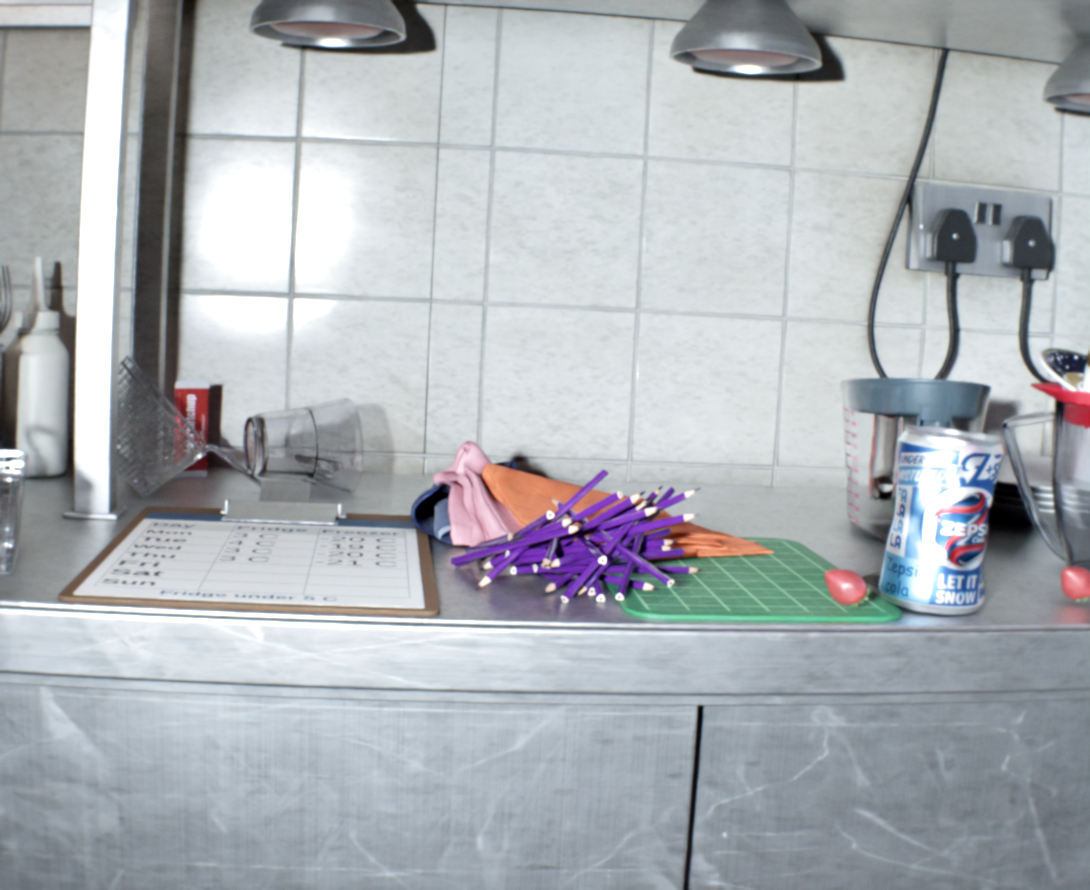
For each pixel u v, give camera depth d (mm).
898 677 856
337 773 861
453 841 874
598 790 881
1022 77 1433
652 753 882
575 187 1396
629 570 902
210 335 1374
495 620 825
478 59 1370
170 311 1366
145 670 804
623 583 888
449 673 824
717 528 1176
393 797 867
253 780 856
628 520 915
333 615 814
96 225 1045
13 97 1323
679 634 837
